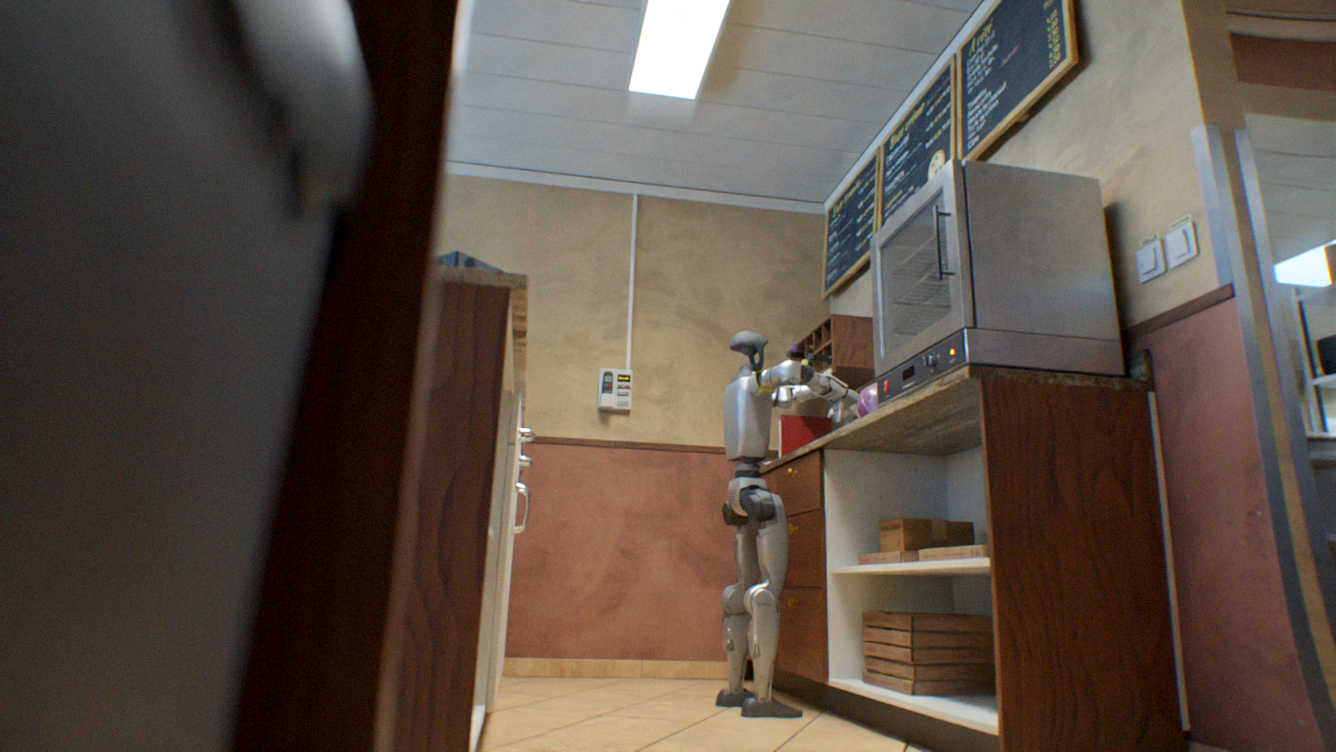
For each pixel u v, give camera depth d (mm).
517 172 4028
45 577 159
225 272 236
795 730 2294
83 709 180
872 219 3580
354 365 405
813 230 4260
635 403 3852
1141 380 1908
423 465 1317
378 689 369
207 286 224
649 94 3315
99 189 163
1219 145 1792
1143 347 1961
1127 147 2062
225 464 253
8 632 151
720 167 3946
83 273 161
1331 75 2804
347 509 387
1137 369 1943
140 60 172
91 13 153
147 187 183
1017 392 1841
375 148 437
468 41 3092
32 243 144
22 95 137
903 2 2805
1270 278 1718
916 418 2262
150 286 191
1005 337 1919
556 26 2995
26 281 143
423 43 459
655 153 3839
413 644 1245
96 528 177
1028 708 1655
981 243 1976
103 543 181
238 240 243
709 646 3616
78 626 173
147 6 172
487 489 1324
